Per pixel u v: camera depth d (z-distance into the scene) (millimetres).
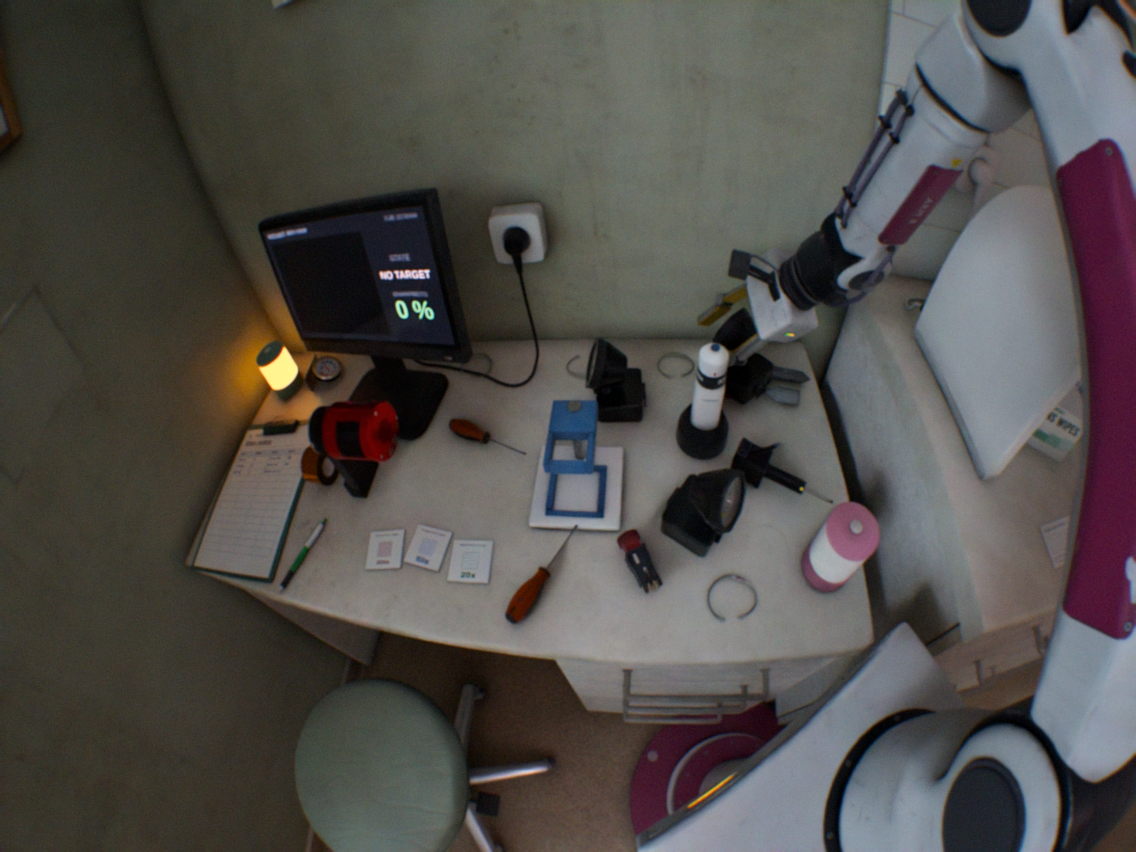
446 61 490
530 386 769
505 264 732
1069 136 79
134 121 420
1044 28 64
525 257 675
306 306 689
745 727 926
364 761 577
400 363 750
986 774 104
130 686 436
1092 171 71
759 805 252
